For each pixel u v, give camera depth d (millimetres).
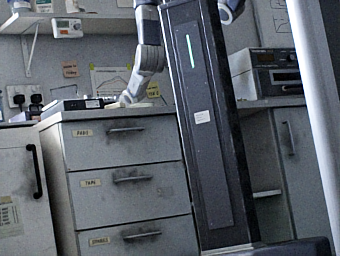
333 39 752
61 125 2572
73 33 3135
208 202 2377
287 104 3105
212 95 2395
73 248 2549
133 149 2703
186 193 2784
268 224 3139
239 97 3297
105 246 2568
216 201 2368
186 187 2790
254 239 2356
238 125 2448
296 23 782
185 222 2757
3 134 2561
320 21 760
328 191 762
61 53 3340
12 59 3210
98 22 3280
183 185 2784
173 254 2703
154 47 2602
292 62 3356
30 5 3307
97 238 2557
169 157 2777
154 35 2643
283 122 3097
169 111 2789
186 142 2419
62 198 2591
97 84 3403
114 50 3489
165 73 3614
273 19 4042
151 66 2592
